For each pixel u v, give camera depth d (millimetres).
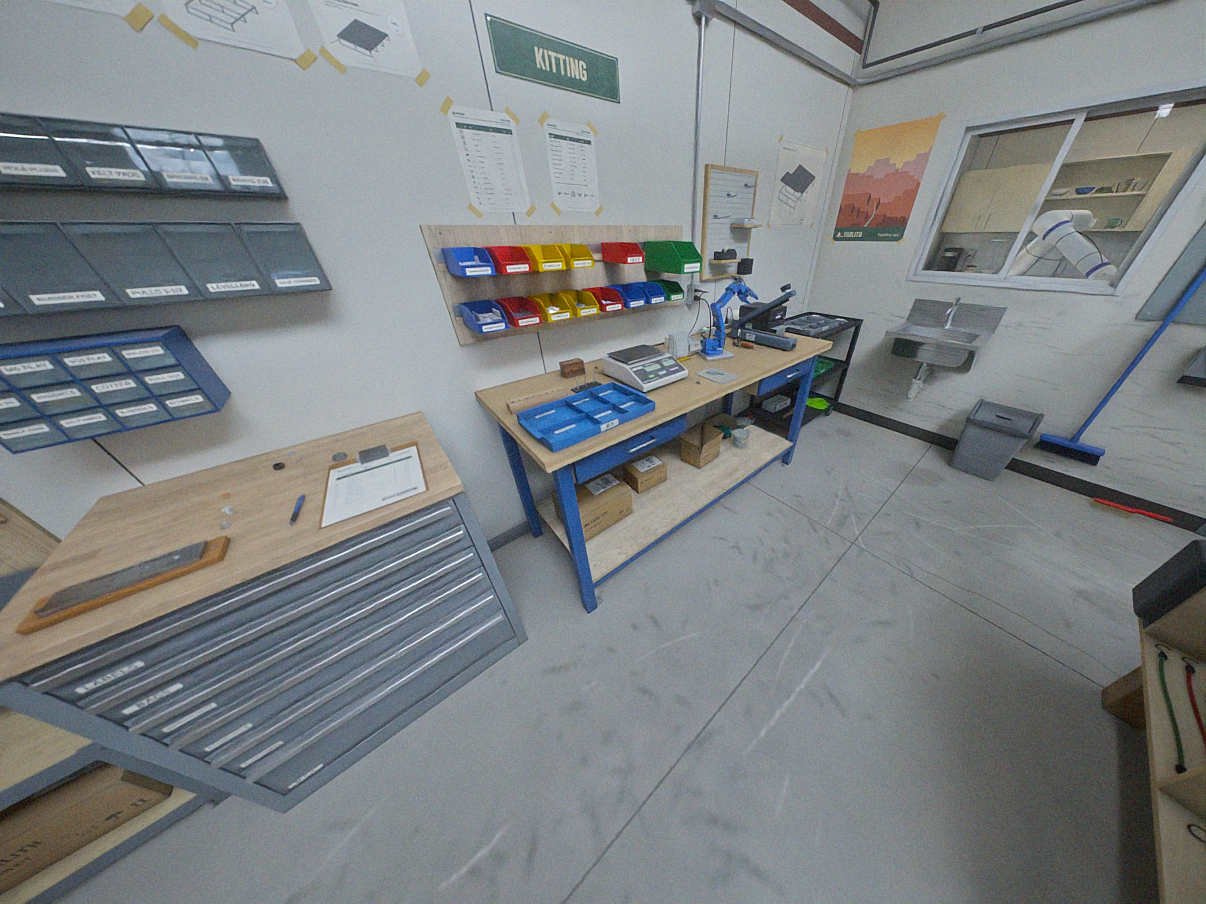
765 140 1919
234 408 991
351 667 948
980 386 2301
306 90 857
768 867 894
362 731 1055
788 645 1372
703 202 1800
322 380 1093
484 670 1304
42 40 643
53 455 826
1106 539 1814
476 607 1127
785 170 2123
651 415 1205
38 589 657
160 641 667
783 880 876
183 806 949
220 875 895
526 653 1360
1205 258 1542
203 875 896
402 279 1124
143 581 651
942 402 2495
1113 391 1854
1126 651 1336
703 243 1893
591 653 1356
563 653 1358
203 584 661
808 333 2324
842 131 2346
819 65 1930
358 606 891
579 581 1389
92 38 670
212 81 770
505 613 1391
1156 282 1663
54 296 682
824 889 863
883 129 2206
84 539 765
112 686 648
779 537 1856
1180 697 943
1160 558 1706
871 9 2056
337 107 899
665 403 1288
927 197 2166
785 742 1112
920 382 2342
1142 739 1107
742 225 1907
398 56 931
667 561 1731
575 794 1016
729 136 1749
